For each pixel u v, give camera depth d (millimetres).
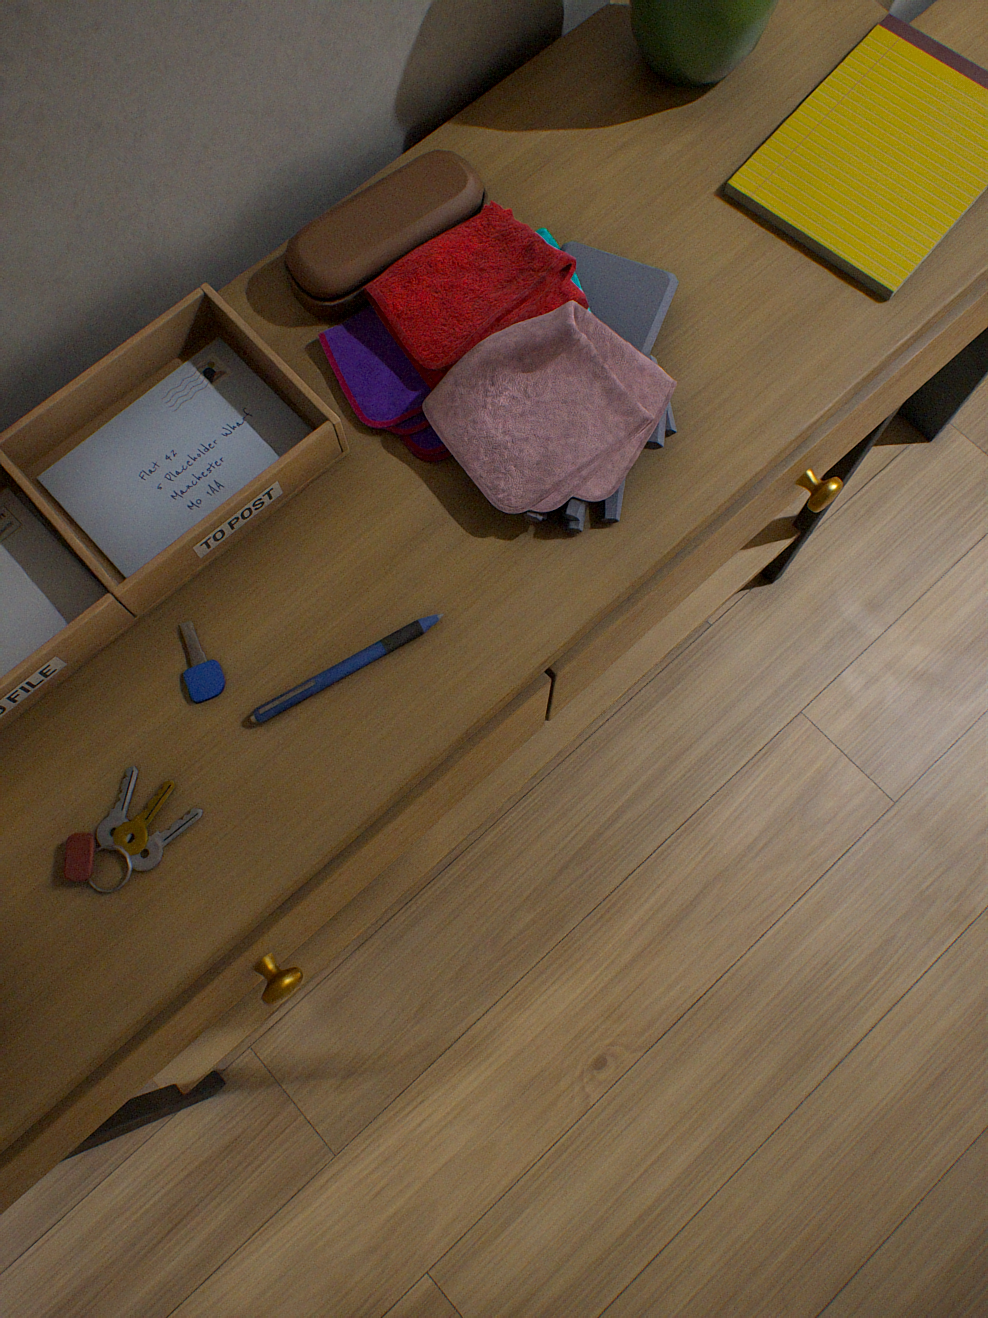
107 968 621
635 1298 1286
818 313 742
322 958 1237
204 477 703
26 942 626
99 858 640
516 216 771
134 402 721
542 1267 1298
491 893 1431
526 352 664
